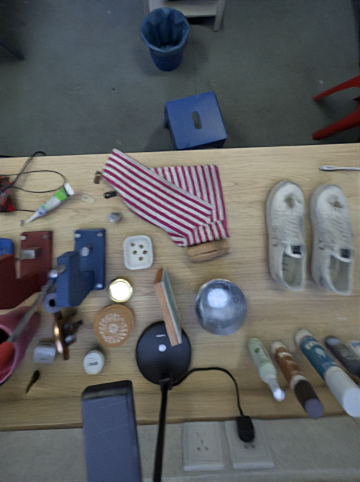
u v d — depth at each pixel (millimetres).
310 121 1538
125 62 1598
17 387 619
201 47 1612
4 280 517
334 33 1623
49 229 674
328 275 585
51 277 500
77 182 692
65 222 677
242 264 659
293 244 582
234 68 1590
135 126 1537
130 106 1556
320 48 1608
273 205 641
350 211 678
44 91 1572
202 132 1059
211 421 529
